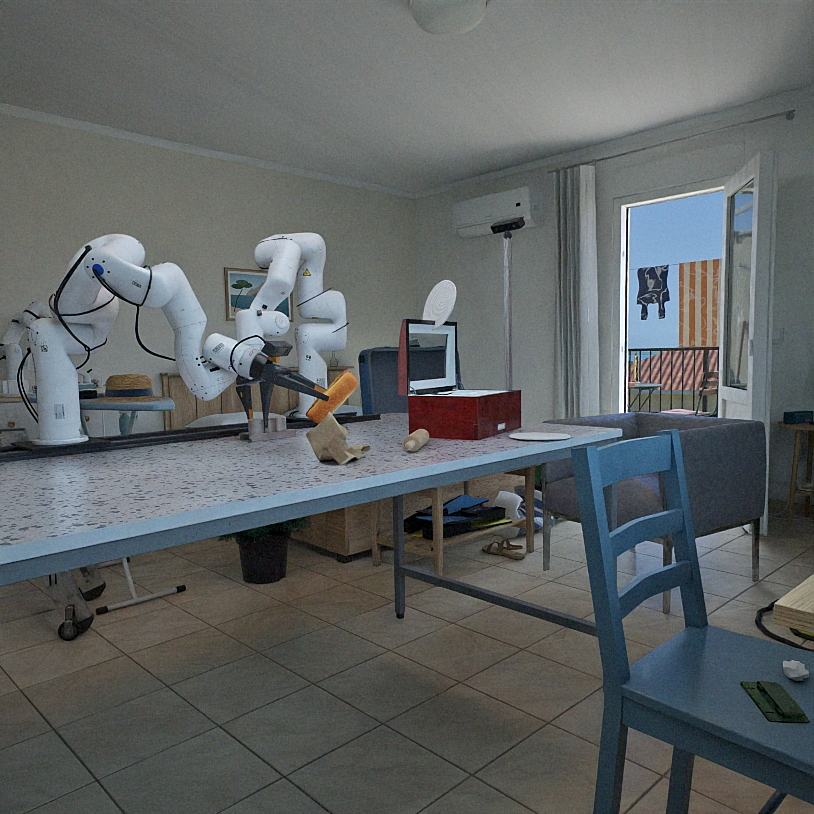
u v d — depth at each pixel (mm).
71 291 1612
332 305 2238
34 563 909
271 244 2070
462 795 1635
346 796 1640
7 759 1835
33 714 2057
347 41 3279
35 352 1677
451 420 1831
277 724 1960
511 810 1581
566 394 5269
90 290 1623
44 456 1645
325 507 1247
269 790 1670
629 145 4862
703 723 1111
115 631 2651
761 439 2999
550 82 3830
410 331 1920
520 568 3296
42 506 1106
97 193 4449
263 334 1943
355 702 2071
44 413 1688
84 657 2431
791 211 4157
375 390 3471
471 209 5686
